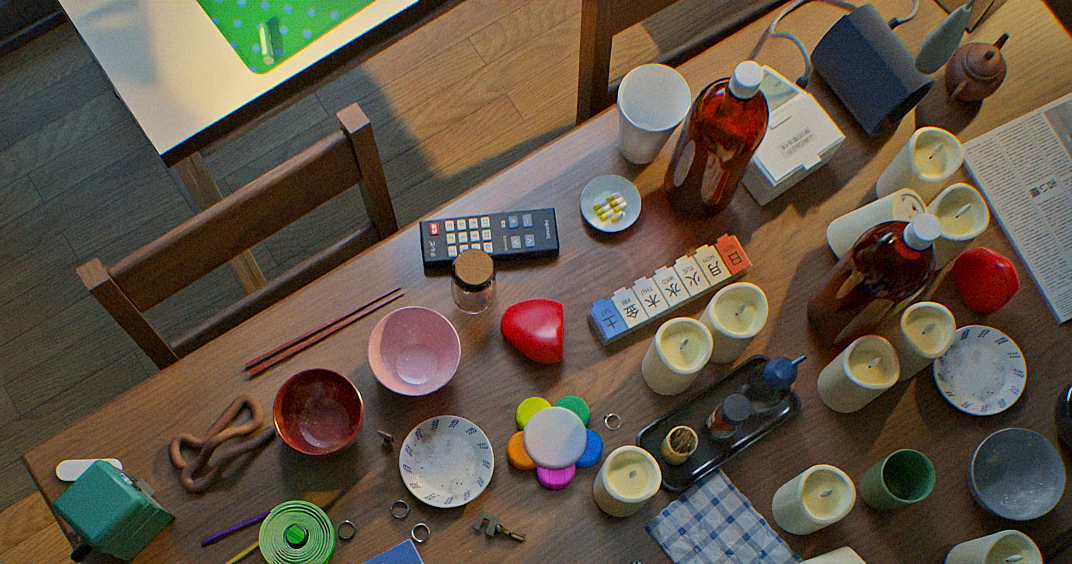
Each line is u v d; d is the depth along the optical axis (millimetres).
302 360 1253
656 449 1231
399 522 1224
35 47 2073
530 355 1220
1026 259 1262
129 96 1229
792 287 1265
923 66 453
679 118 1215
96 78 2063
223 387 1248
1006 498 1214
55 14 2080
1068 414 1171
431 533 1222
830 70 1253
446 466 1226
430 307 1262
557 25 2078
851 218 1214
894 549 1218
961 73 1261
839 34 1224
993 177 1278
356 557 1218
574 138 1293
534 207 1280
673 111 1236
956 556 1189
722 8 2083
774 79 1263
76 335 1987
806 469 1232
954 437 1238
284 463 1234
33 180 2033
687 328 1174
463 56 2069
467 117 2050
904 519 1223
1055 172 1278
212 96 1229
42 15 2072
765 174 1225
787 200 1281
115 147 2042
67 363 1979
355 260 1271
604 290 1265
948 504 1226
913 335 1174
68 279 2003
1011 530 1124
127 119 2051
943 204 1195
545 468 1211
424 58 2068
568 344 1255
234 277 2003
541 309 1223
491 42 2073
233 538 1222
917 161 1204
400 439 1238
